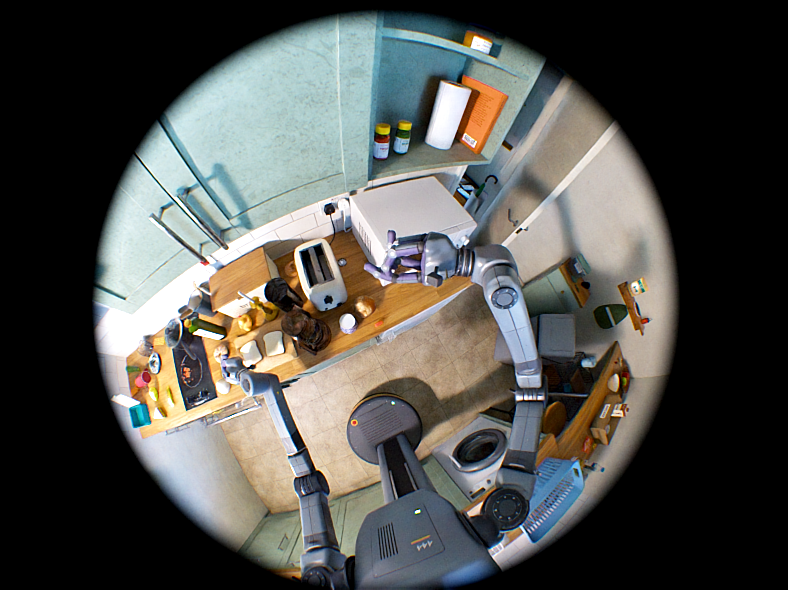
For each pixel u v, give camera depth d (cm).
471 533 19.2
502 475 28.5
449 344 177.1
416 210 73.6
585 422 74.4
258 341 74.8
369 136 31.9
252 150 21.9
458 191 250.4
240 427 130.5
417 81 38.0
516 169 116.8
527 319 29.8
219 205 26.6
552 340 111.1
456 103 35.4
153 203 15.5
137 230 16.2
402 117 51.1
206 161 18.1
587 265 108.9
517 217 101.7
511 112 34.8
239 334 76.2
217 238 28.1
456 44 15.0
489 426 129.8
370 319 85.1
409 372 165.7
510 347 35.9
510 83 27.6
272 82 13.6
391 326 85.0
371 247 77.9
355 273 91.4
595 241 98.7
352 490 124.3
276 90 15.0
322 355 78.1
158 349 65.0
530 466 27.2
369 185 79.5
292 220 75.4
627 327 87.4
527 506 19.5
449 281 95.1
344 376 159.3
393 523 28.7
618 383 78.5
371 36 11.4
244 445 124.9
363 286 89.7
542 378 42.5
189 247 25.0
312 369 113.0
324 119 23.6
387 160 45.9
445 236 34.7
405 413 130.5
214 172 20.7
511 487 25.3
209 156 17.8
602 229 88.6
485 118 41.3
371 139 32.8
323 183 36.4
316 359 77.2
